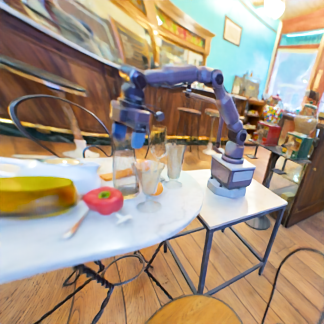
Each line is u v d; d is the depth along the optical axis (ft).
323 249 5.935
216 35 17.725
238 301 3.813
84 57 7.949
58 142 8.386
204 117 12.161
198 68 2.132
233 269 4.498
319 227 7.037
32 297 3.496
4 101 7.753
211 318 2.030
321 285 4.644
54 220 1.632
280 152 5.050
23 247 1.441
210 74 2.259
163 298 3.517
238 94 14.423
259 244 5.474
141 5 14.985
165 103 10.217
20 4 7.554
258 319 3.576
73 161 1.903
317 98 5.808
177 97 10.494
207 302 2.174
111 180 2.276
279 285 4.385
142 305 3.356
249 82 14.172
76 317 3.239
